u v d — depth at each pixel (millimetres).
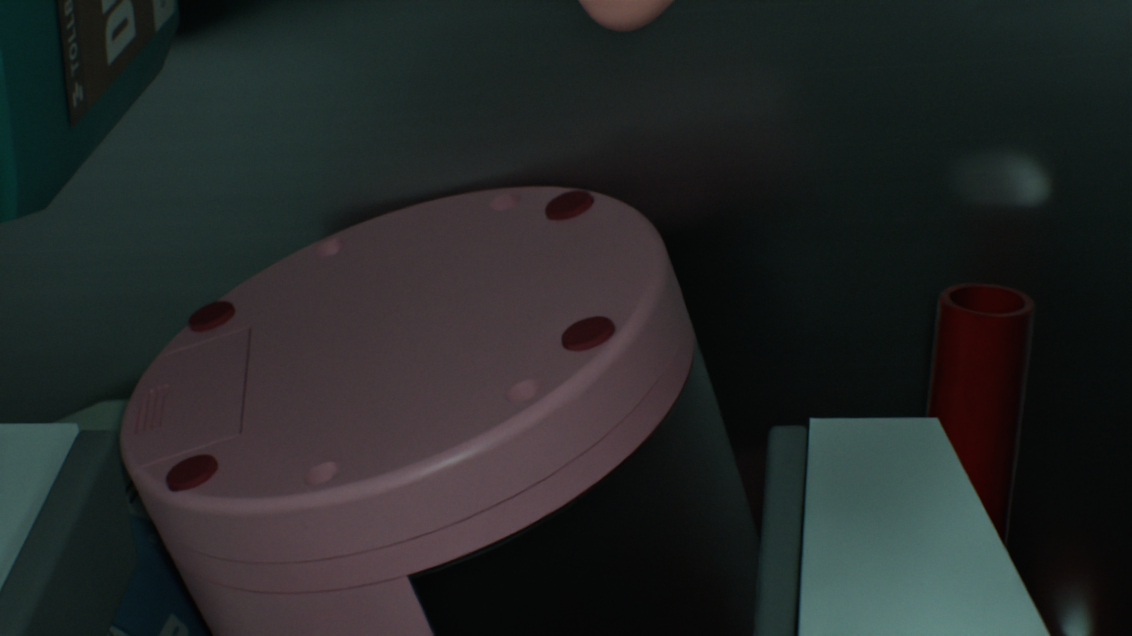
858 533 120
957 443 403
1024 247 426
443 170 441
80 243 462
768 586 118
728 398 450
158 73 427
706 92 425
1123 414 437
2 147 371
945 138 420
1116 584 452
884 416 446
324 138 443
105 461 132
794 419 450
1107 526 447
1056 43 409
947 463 125
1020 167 420
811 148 426
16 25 366
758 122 425
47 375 477
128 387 474
